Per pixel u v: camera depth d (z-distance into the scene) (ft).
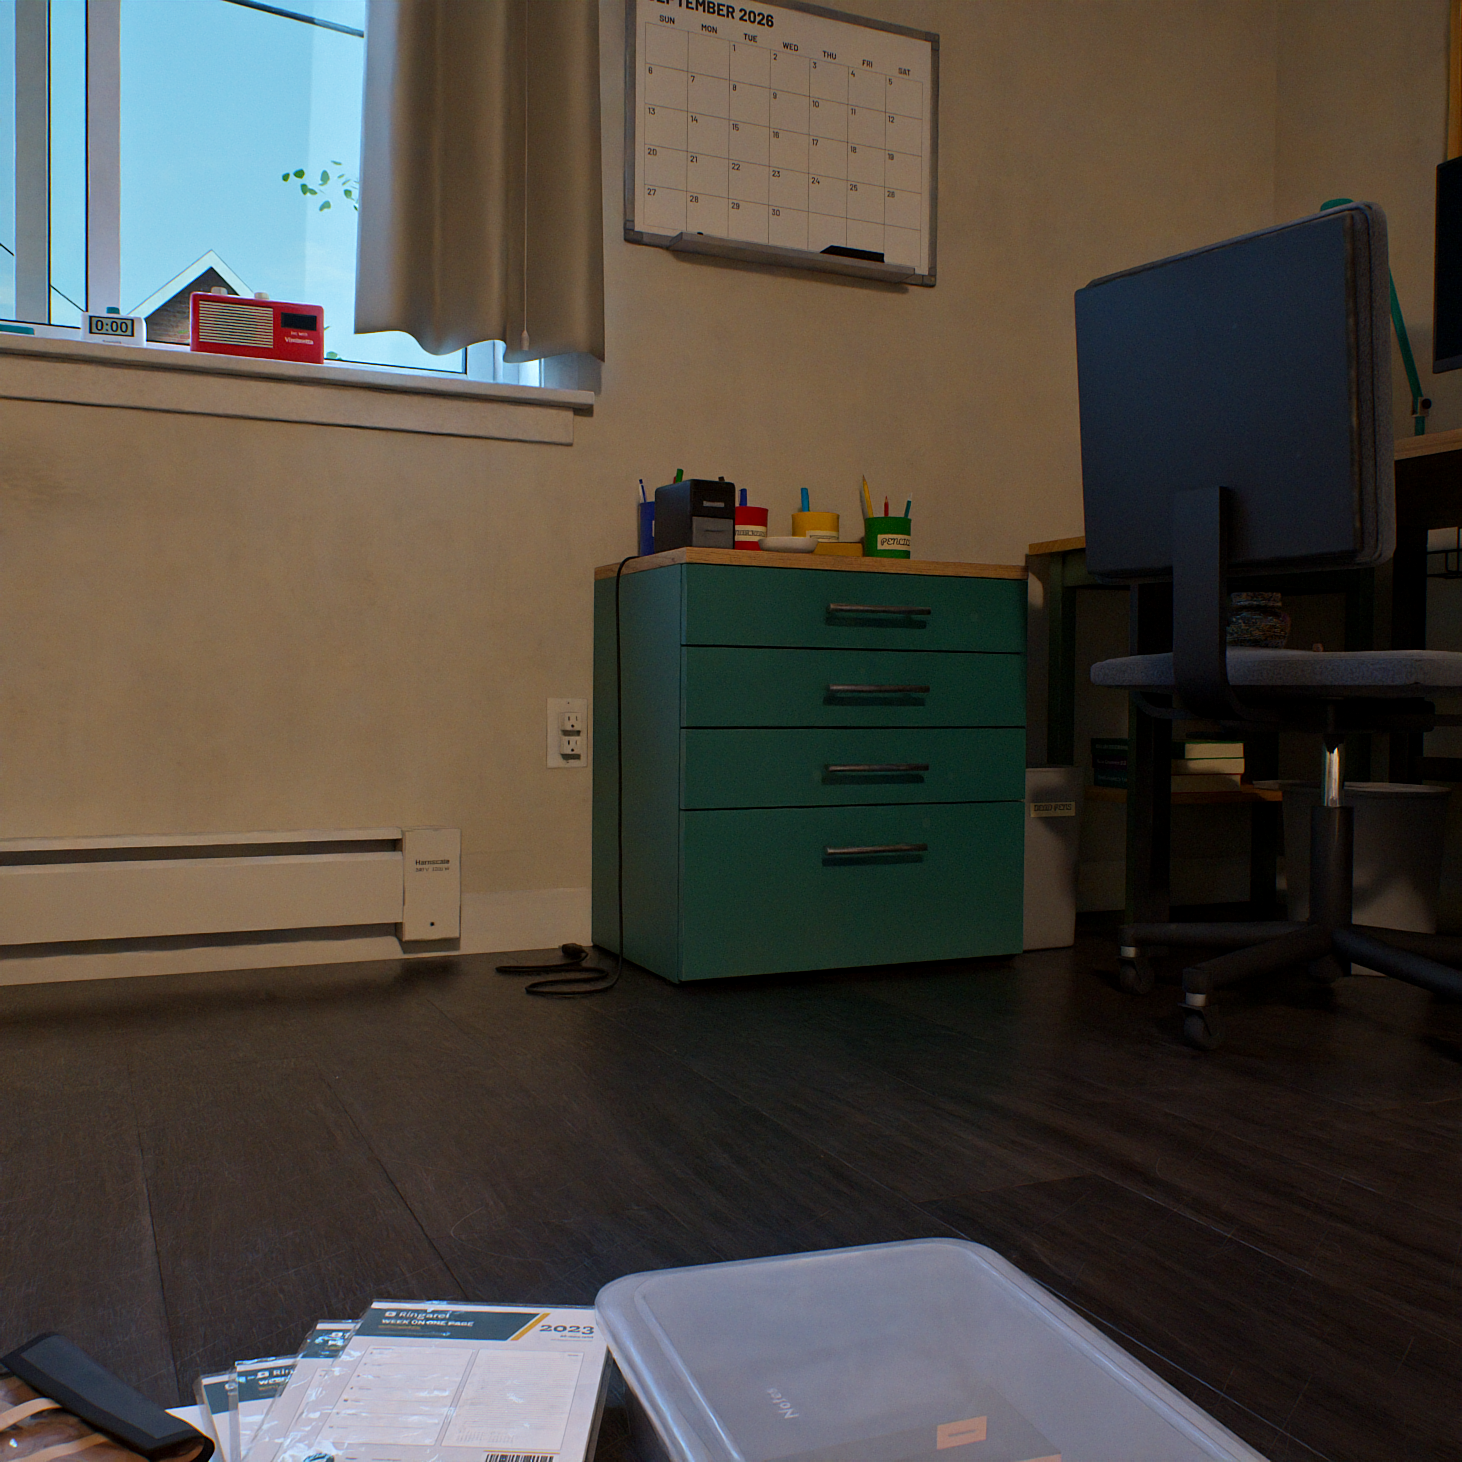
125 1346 2.997
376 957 7.298
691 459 7.992
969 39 8.682
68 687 6.709
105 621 6.768
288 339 7.110
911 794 7.107
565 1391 2.567
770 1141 4.411
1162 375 5.645
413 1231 3.649
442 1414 2.475
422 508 7.376
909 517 8.588
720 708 6.664
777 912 6.813
